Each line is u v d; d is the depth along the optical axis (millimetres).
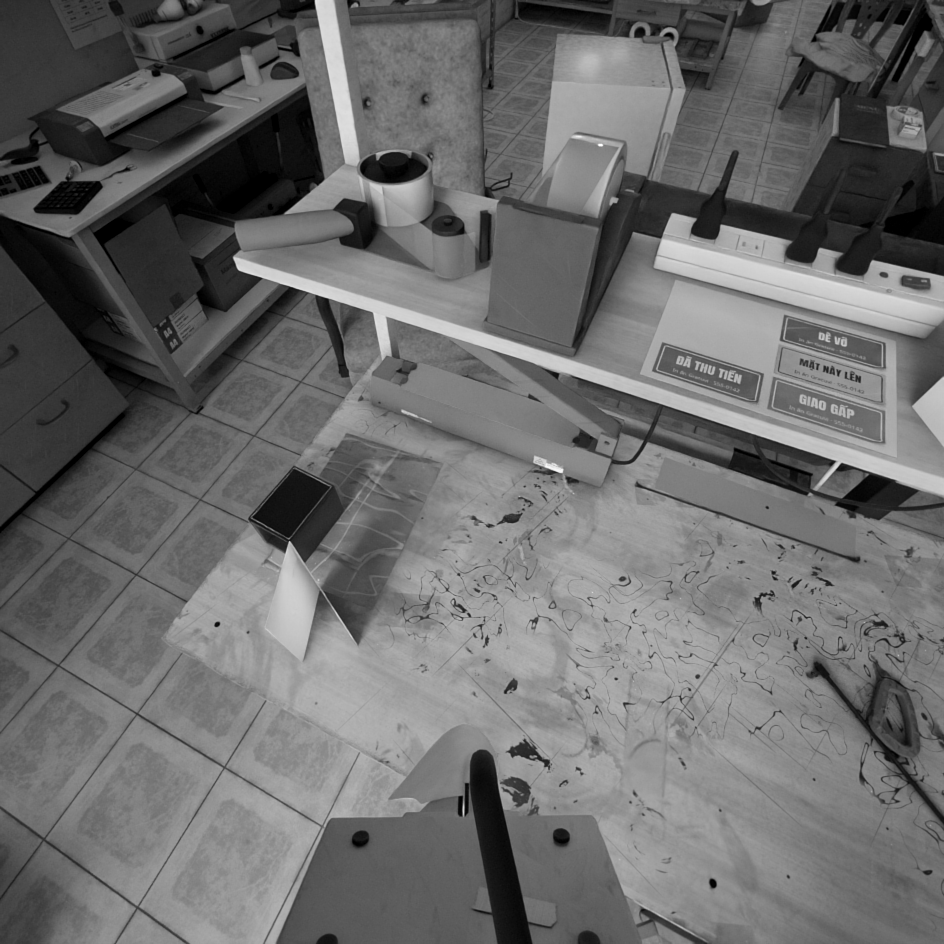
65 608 1575
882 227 455
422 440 892
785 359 474
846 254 483
